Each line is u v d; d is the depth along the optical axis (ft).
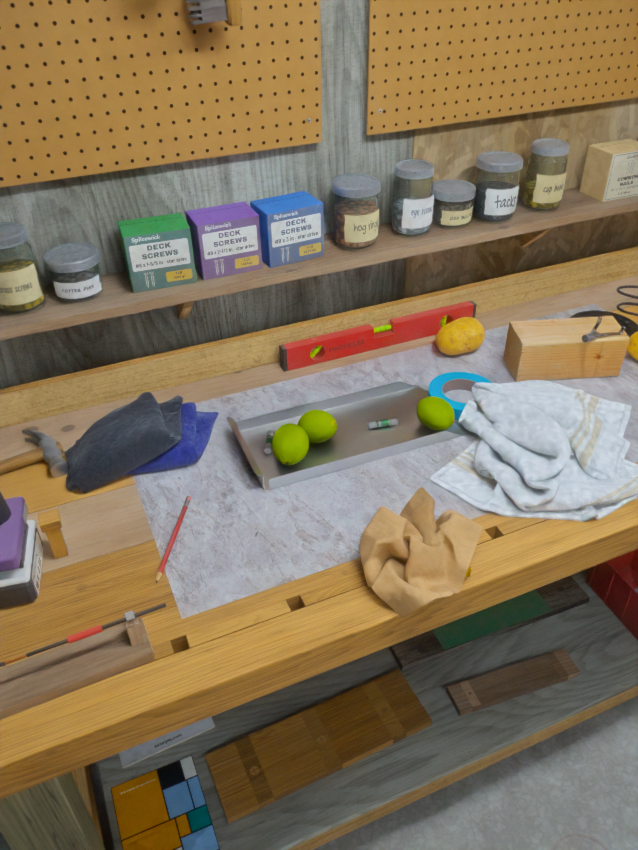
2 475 3.882
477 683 5.166
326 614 3.096
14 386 4.171
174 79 3.671
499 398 4.005
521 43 4.339
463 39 4.177
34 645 2.995
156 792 4.640
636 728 5.678
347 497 3.688
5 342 4.150
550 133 4.872
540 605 5.715
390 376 4.598
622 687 5.188
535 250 5.402
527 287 5.309
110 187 3.908
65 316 3.754
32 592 3.137
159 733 2.862
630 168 4.888
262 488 3.756
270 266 4.179
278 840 4.393
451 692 5.112
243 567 3.318
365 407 4.320
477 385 4.170
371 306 4.892
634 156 4.843
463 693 5.104
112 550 3.422
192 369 4.531
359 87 4.160
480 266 5.272
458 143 4.628
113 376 4.333
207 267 4.033
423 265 5.057
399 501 3.657
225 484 3.786
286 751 4.783
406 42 4.051
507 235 4.642
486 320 5.175
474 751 4.823
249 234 4.025
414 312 5.005
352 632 3.023
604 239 5.629
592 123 4.967
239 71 3.777
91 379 4.284
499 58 4.336
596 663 5.352
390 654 5.447
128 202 3.991
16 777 2.653
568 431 3.873
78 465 3.775
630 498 3.623
